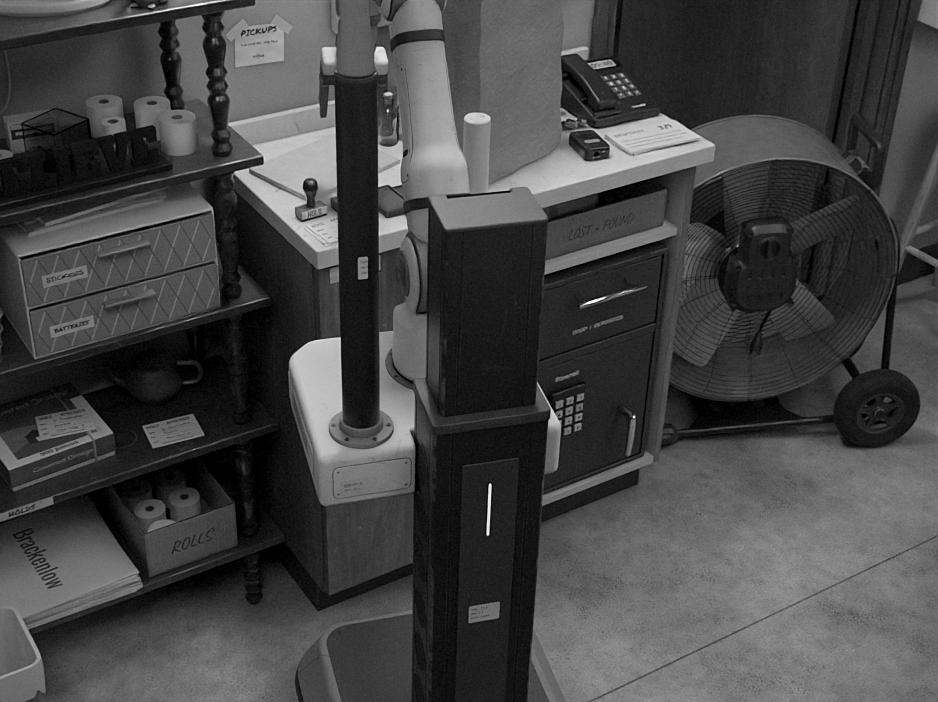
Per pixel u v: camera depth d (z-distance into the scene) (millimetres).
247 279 2643
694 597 3045
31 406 2683
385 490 1987
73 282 2366
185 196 2479
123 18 2187
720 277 3331
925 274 4224
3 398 2744
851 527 3253
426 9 1979
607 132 2847
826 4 3736
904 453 3493
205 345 2941
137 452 2657
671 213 2954
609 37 3115
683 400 3655
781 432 3551
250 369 2892
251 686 2798
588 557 3142
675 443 3500
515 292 1795
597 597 3037
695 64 4238
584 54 3089
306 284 2512
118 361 2845
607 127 2867
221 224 2500
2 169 2229
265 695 2779
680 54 4282
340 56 1675
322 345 2162
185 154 2431
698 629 2965
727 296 3306
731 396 3483
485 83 2520
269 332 2738
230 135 2417
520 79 2598
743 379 3546
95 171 2322
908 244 3925
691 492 3343
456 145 2000
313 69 2764
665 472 3403
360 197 1763
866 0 3671
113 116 2418
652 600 3034
